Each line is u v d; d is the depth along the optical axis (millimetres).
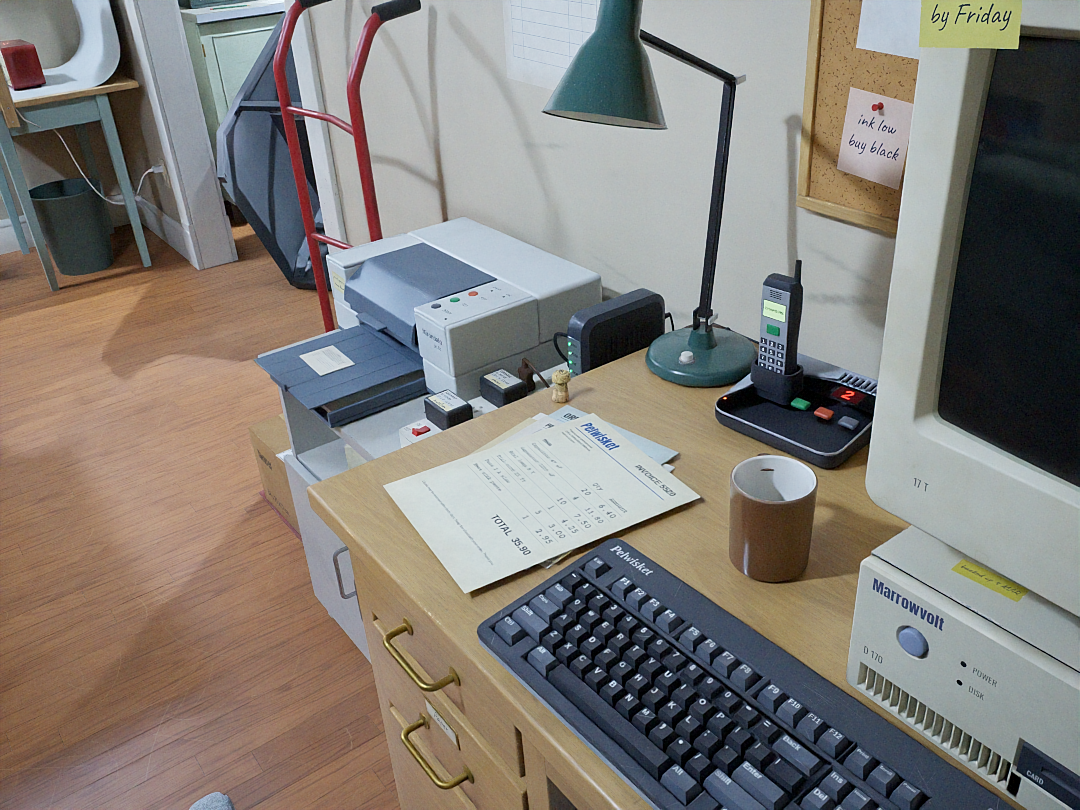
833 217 1227
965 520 629
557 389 1222
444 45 1840
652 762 703
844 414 1156
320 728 1748
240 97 3327
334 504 1060
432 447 1152
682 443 1126
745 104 1282
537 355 1524
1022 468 589
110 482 2515
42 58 4004
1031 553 595
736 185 1345
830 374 1159
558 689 784
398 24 1955
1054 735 630
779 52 1208
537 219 1782
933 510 649
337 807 1598
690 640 796
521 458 1104
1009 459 597
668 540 969
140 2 3369
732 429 1141
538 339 1513
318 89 2358
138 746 1737
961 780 664
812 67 1156
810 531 892
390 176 2218
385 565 962
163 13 3425
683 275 1501
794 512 861
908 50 1053
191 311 3487
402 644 1083
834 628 847
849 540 952
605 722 739
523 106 1697
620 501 1019
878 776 670
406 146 2105
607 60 895
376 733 1730
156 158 3890
